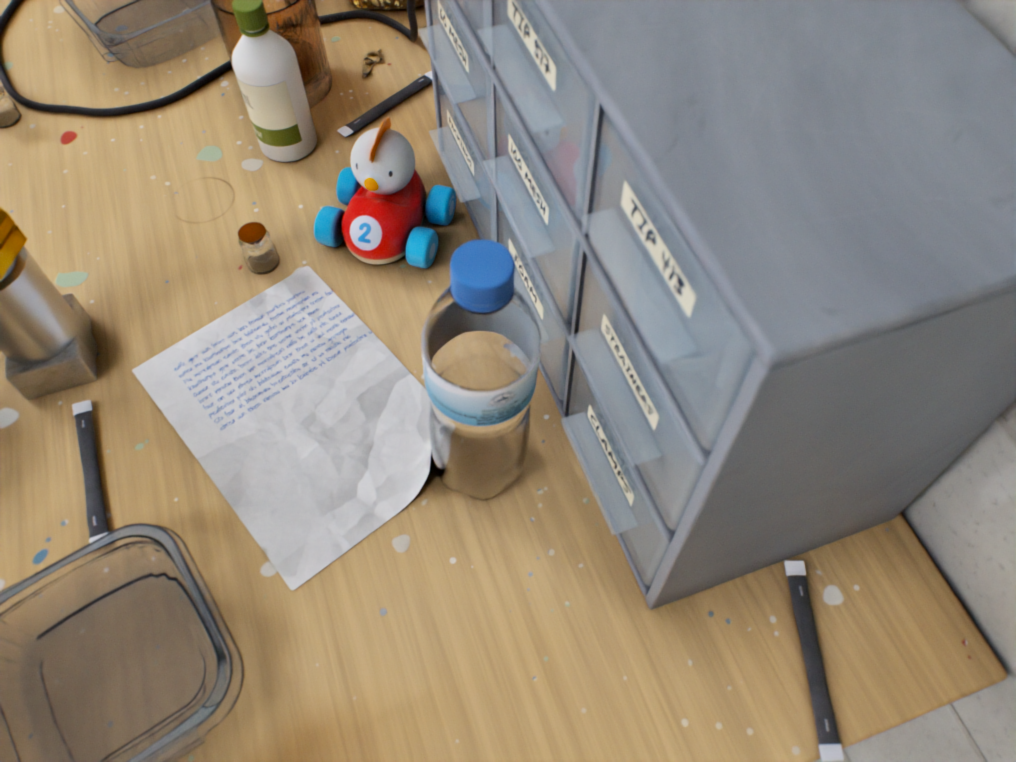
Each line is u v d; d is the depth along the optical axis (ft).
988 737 1.673
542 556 1.655
